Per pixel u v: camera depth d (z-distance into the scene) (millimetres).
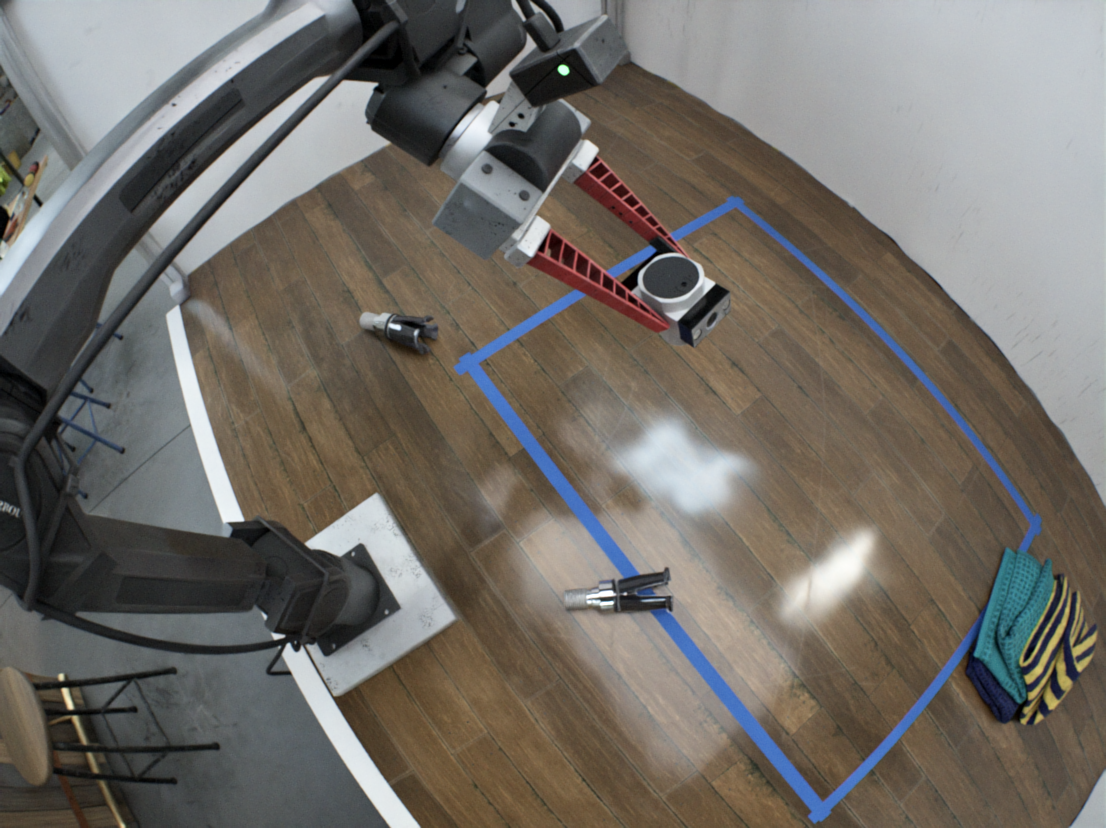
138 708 1180
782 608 464
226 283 695
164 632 1301
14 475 103
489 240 280
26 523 102
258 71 147
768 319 602
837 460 523
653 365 584
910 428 530
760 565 484
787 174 715
